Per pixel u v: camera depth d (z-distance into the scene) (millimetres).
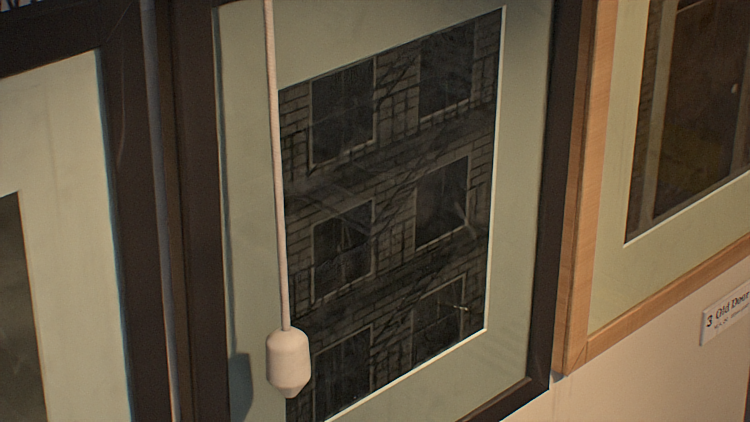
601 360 1103
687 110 1048
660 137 1033
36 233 647
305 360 732
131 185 669
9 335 659
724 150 1113
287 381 731
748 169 1155
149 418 734
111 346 706
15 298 654
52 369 683
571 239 987
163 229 730
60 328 678
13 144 621
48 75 621
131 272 688
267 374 737
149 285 700
